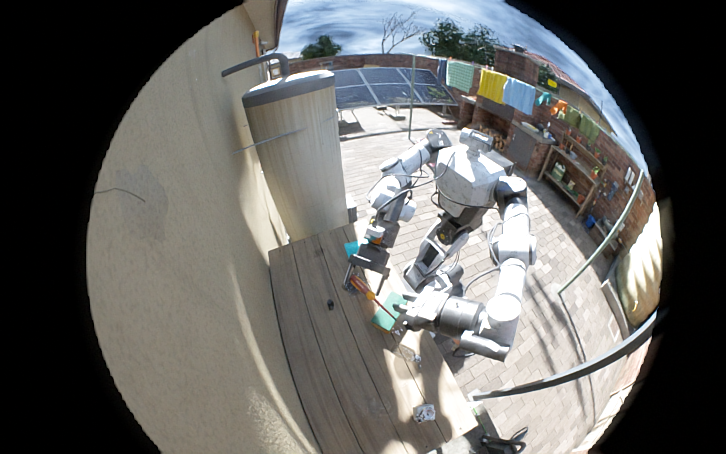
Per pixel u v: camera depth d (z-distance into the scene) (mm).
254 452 235
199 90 352
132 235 155
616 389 754
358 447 538
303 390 663
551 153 2595
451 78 1820
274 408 433
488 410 1225
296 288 917
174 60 123
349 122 4413
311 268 978
